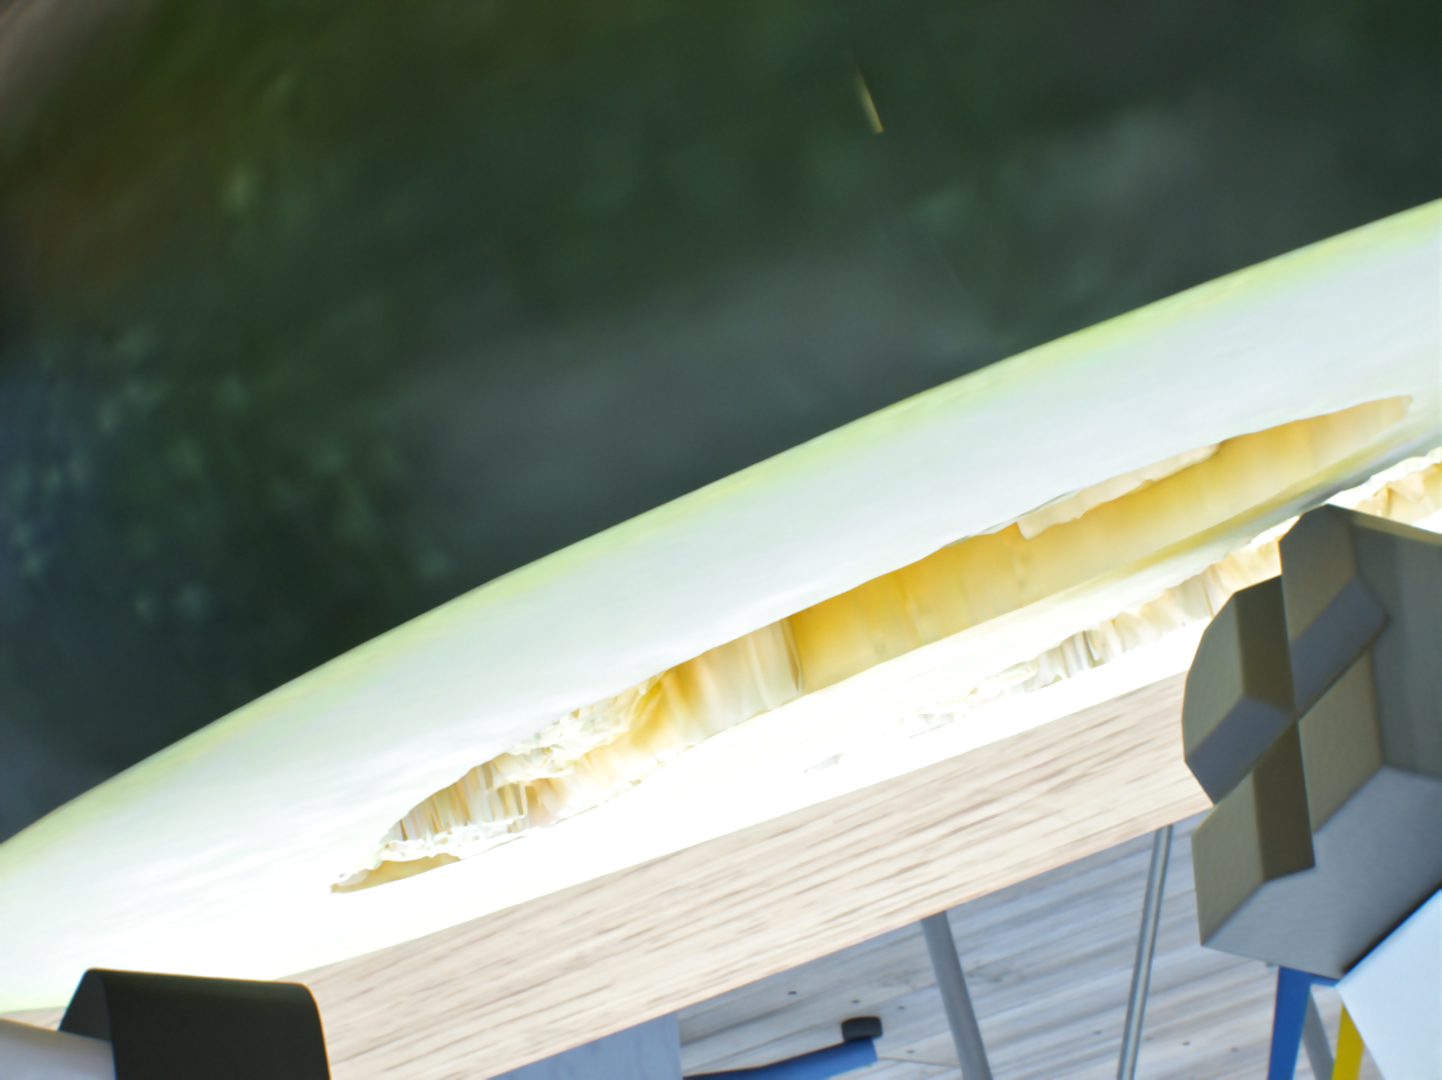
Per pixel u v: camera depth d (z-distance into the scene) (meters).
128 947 0.171
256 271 0.104
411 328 0.101
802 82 0.096
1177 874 2.664
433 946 0.452
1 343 0.113
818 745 0.188
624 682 0.135
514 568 0.101
